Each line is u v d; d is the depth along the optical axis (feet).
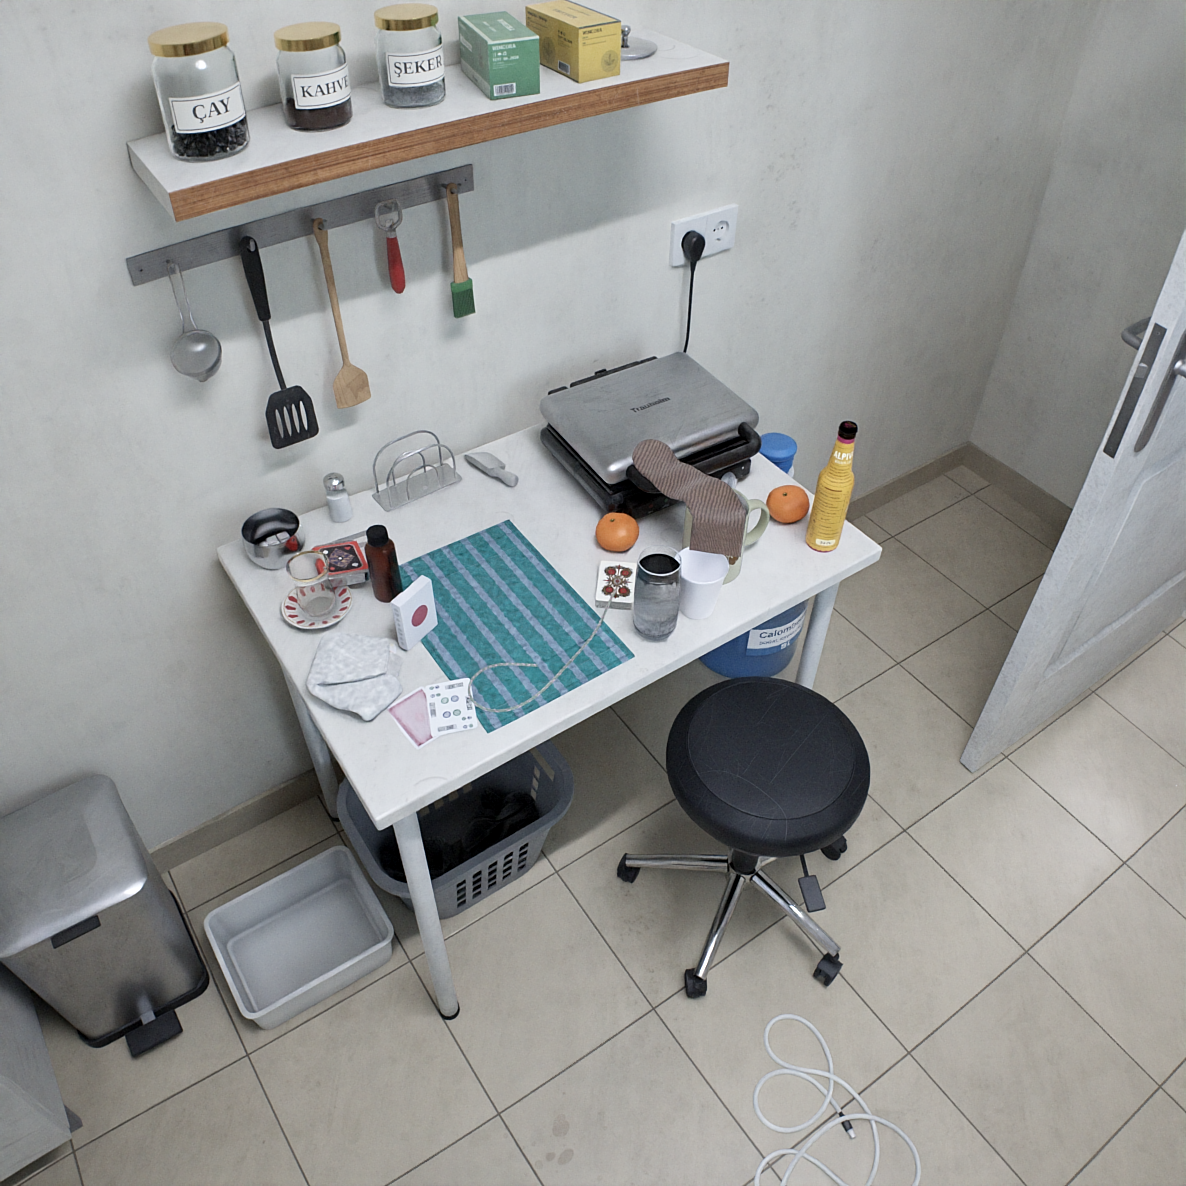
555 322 5.685
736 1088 5.576
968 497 9.348
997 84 6.651
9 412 4.182
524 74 4.032
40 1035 5.377
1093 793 6.996
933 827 6.804
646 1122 5.442
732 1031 5.812
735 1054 5.715
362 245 4.711
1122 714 7.508
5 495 4.393
